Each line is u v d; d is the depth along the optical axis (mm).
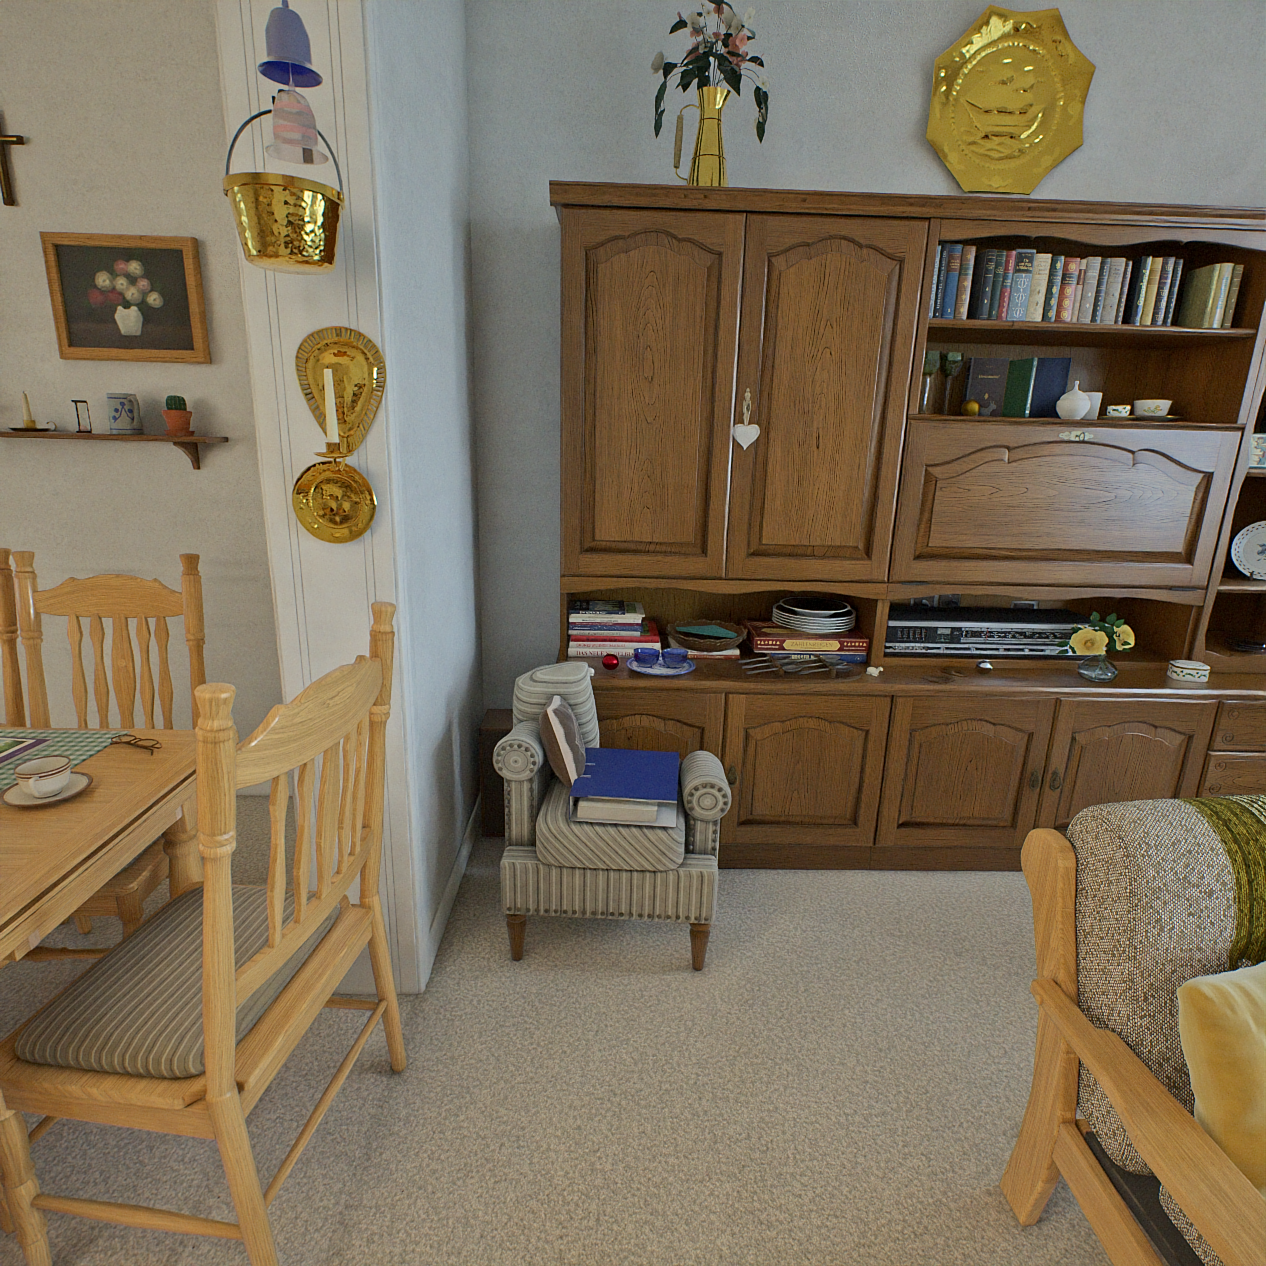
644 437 2383
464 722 2623
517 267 2607
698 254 2254
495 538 2851
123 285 2562
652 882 2052
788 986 2091
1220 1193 977
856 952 2237
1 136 2443
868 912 2429
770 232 2237
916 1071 1819
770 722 2481
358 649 1767
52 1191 1481
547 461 2782
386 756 1840
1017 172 2559
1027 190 2557
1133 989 1227
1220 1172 1005
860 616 2741
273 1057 1298
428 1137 1615
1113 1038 1229
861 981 2118
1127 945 1238
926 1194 1522
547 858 2036
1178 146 2563
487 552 2864
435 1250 1393
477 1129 1637
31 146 2474
